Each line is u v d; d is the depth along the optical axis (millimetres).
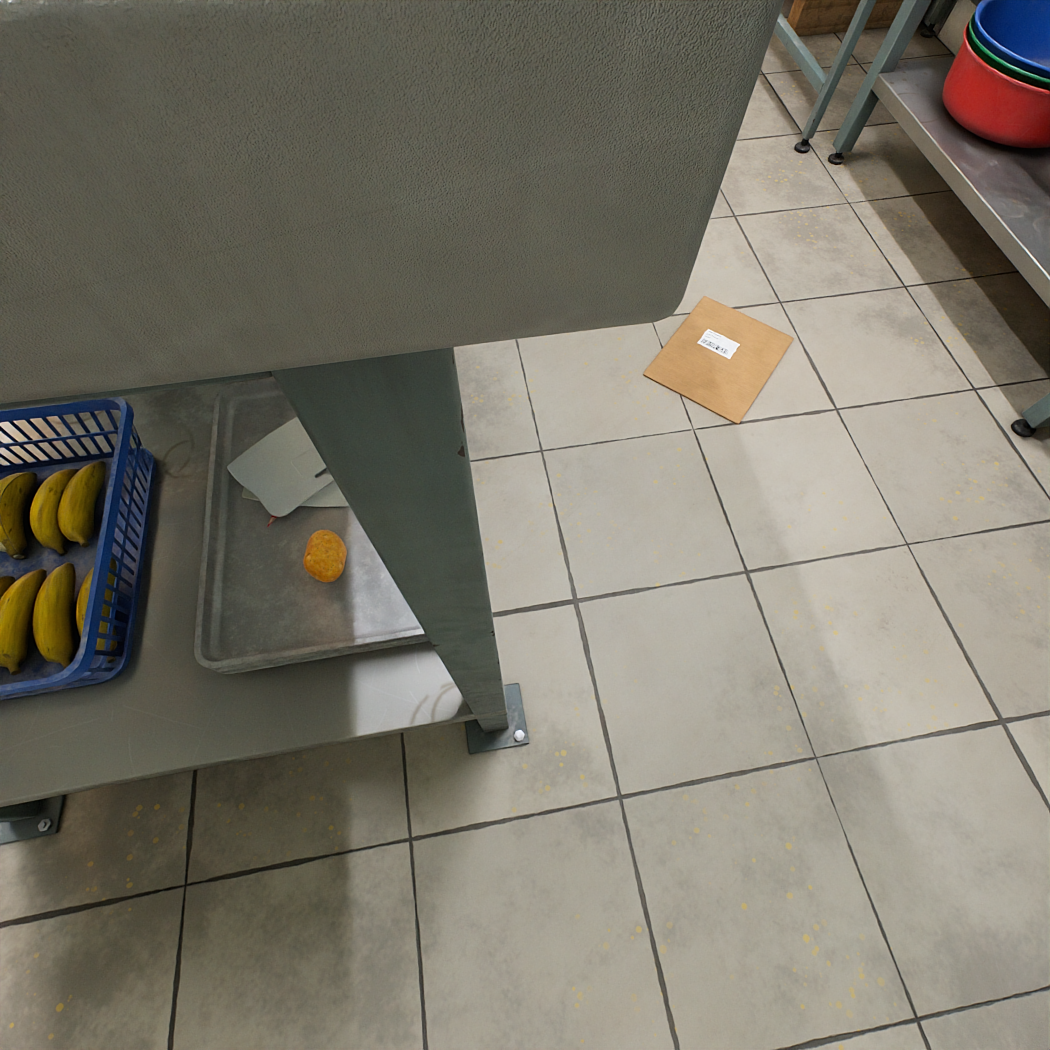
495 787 789
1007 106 1064
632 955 705
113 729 612
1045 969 706
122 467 655
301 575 659
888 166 1440
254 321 61
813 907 730
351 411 125
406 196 52
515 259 60
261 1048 663
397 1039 667
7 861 744
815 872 747
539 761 804
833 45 1701
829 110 1550
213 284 57
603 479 1015
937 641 889
